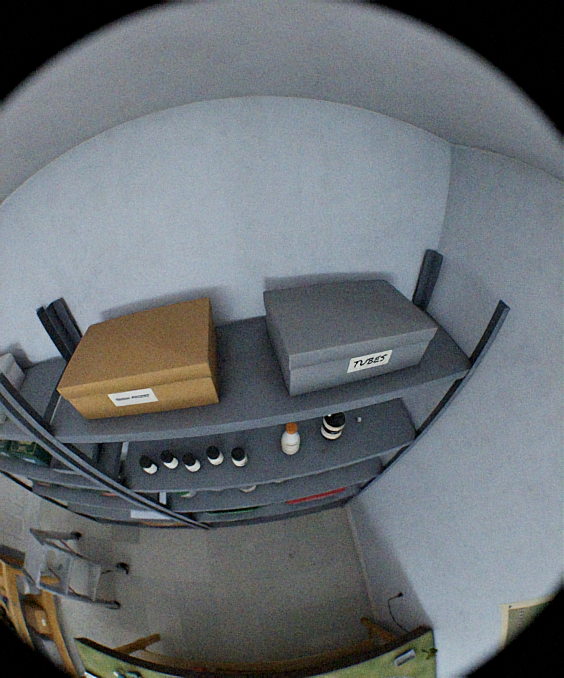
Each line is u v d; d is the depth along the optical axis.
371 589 0.985
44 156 0.153
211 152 0.307
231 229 0.427
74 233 0.337
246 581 1.186
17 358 0.493
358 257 0.510
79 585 0.867
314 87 0.184
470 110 0.081
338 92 0.191
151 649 0.582
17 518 0.906
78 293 0.435
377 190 0.390
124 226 0.368
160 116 0.226
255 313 0.583
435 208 0.415
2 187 0.124
